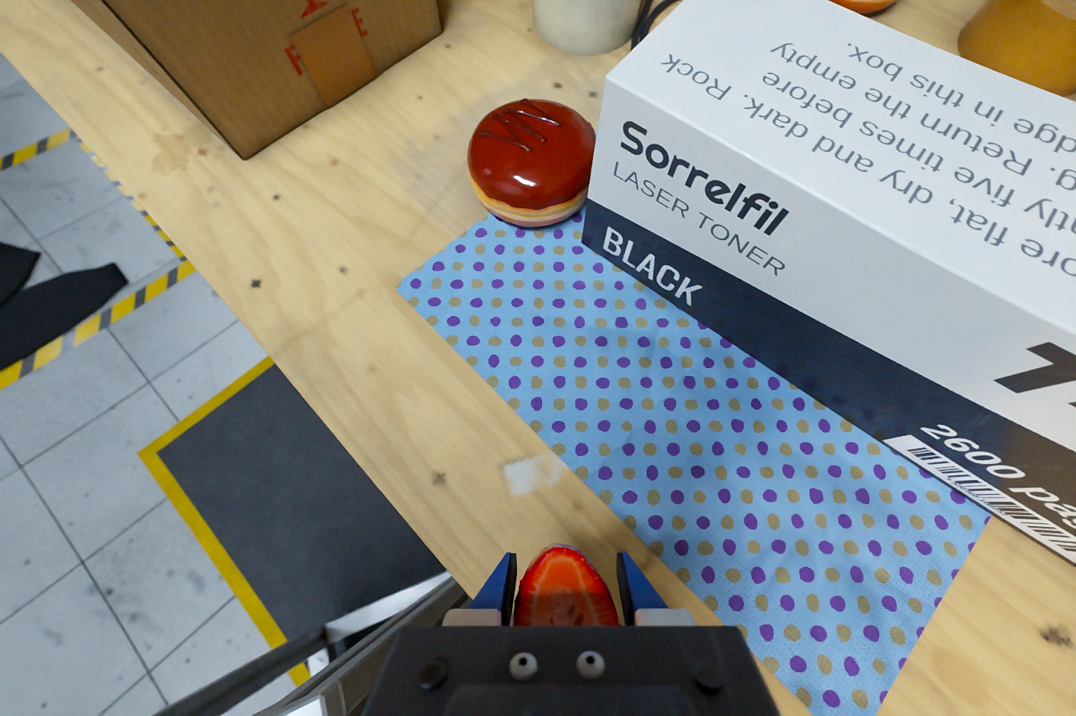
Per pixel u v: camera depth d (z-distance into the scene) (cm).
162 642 96.1
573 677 9.4
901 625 22.8
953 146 17.6
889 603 23.2
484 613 12.5
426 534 23.8
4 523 103.6
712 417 26.3
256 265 29.2
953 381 19.3
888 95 18.5
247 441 110.4
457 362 27.2
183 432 110.8
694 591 23.1
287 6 27.8
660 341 27.9
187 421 112.0
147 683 93.7
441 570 101.5
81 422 111.6
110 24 27.5
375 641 27.7
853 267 18.0
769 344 25.4
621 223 25.6
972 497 24.5
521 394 26.5
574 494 24.7
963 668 22.4
